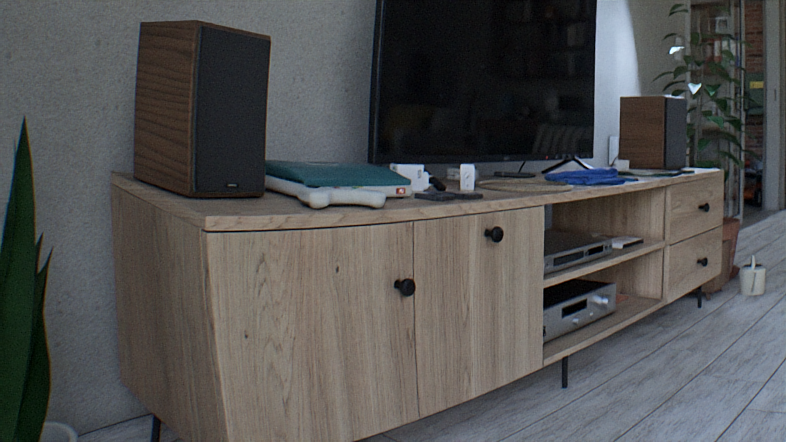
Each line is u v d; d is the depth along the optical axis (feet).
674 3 11.979
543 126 6.426
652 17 11.097
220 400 2.285
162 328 2.605
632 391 5.125
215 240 2.464
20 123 2.854
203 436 2.332
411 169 4.444
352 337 3.073
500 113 5.847
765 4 19.802
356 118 5.508
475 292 4.016
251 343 2.505
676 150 8.256
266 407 2.472
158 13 3.888
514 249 4.432
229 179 3.036
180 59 2.965
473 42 5.596
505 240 4.354
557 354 4.775
